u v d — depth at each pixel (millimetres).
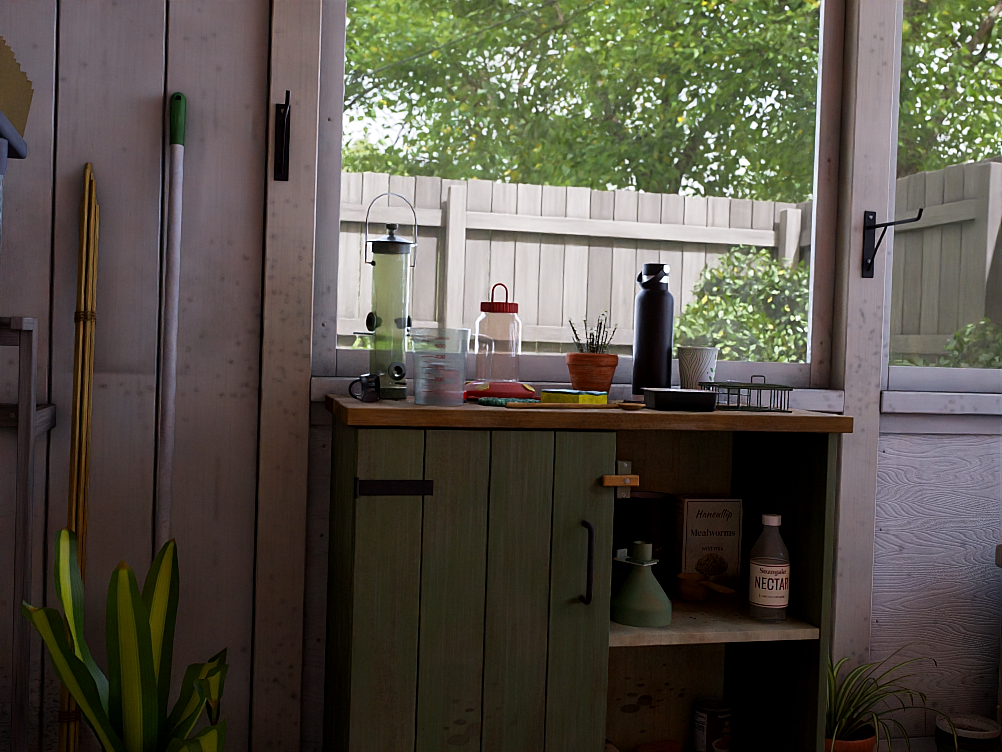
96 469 1959
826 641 1878
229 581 2022
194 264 1989
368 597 1661
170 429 1878
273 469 2011
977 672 2426
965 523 2407
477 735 1710
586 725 1754
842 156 2323
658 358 2028
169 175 1938
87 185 1911
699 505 2128
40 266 1925
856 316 2297
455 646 1696
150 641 1459
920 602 2385
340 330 2124
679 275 2294
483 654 1712
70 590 1566
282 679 2027
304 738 2065
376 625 1665
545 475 1724
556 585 1734
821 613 1874
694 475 2200
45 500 1944
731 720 2155
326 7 2059
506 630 1716
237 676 2031
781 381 2316
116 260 1956
